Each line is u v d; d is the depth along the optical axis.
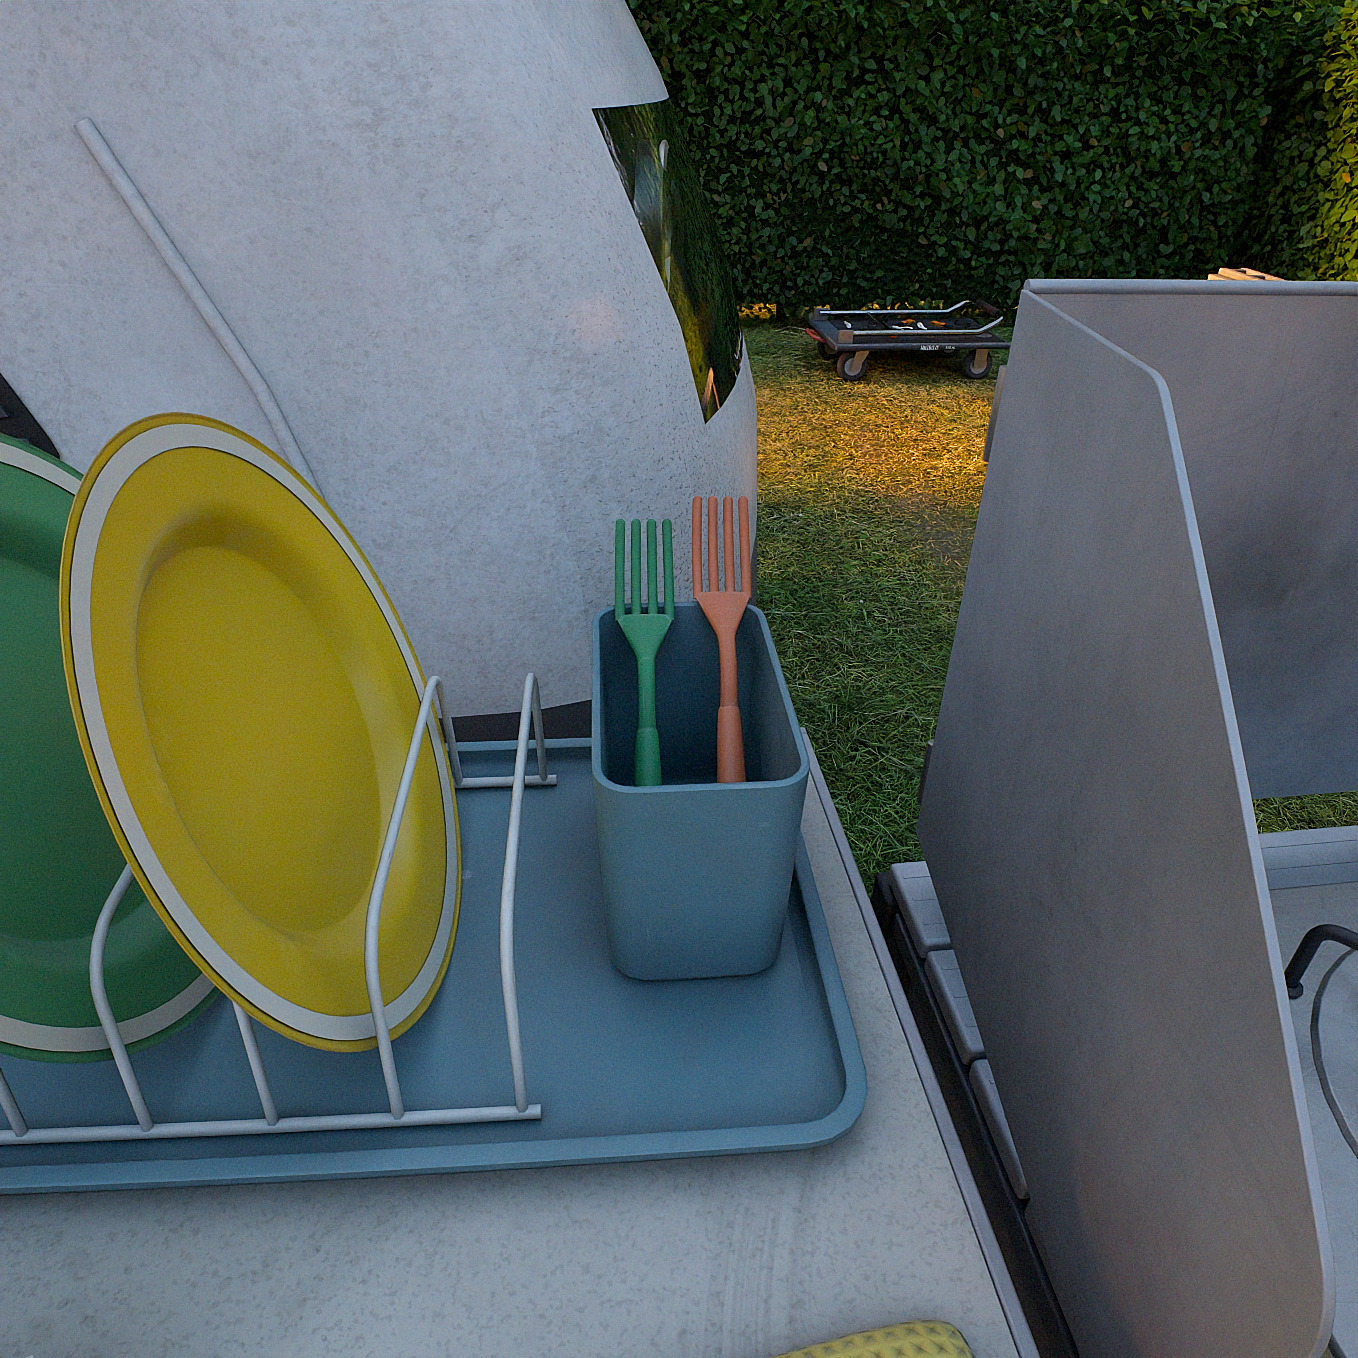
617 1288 0.271
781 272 4.234
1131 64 3.916
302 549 0.363
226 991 0.236
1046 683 0.333
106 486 0.252
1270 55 3.890
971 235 4.185
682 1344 0.259
